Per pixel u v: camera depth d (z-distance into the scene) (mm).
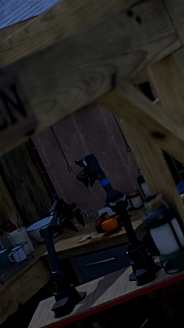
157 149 2471
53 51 1738
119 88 1891
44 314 4602
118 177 5440
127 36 2007
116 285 4533
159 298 4850
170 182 2480
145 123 2006
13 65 1616
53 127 5551
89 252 5034
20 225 5871
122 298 4336
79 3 2312
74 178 5616
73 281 5909
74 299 4567
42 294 5272
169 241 2411
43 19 2387
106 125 5343
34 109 1633
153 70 2220
